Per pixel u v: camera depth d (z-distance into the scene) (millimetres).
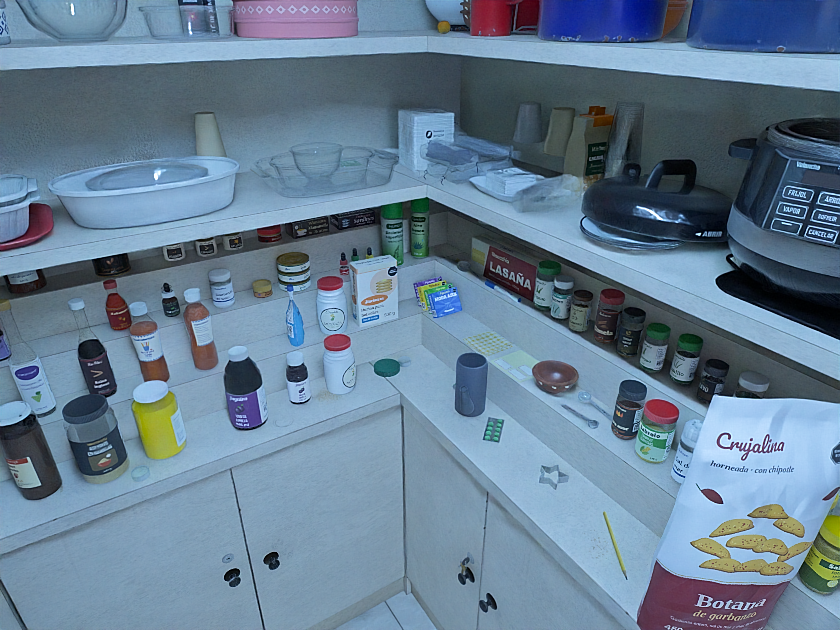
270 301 1549
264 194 1378
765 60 716
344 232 1699
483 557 1430
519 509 1193
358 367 1666
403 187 1431
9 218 1065
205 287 1538
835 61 654
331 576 1739
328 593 1764
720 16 765
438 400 1524
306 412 1480
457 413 1475
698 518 822
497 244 1626
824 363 750
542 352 1466
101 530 1252
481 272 1689
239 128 1519
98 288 1393
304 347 1549
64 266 1428
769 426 776
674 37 1191
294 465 1477
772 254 794
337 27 1197
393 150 1754
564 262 1488
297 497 1529
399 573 1924
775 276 805
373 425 1572
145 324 1336
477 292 1646
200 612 1509
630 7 944
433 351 1723
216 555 1459
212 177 1201
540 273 1485
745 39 747
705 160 1204
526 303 1530
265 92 1517
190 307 1375
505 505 1237
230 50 1090
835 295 760
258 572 1564
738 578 836
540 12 1039
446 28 1351
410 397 1537
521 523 1201
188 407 1434
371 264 1583
